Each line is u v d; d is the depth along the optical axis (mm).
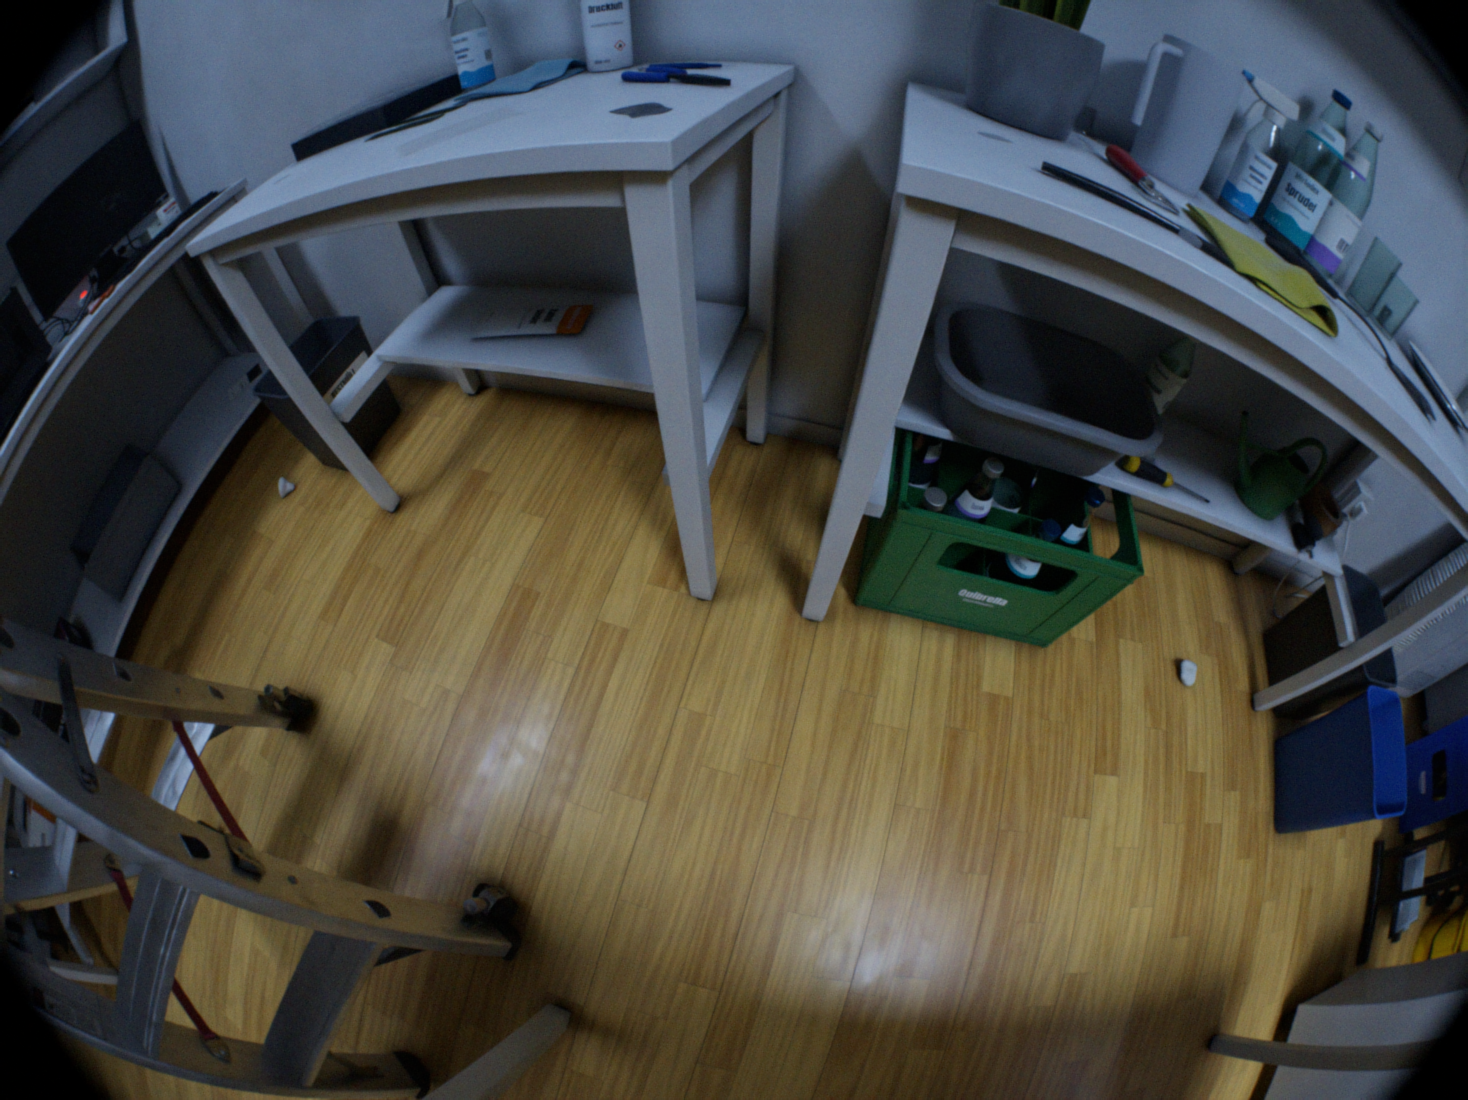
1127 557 672
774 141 572
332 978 354
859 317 854
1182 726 809
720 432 745
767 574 989
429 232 852
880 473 686
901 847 735
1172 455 709
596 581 975
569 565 992
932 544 725
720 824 757
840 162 619
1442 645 492
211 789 376
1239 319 248
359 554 994
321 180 349
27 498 456
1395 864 455
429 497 1075
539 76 477
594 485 1092
